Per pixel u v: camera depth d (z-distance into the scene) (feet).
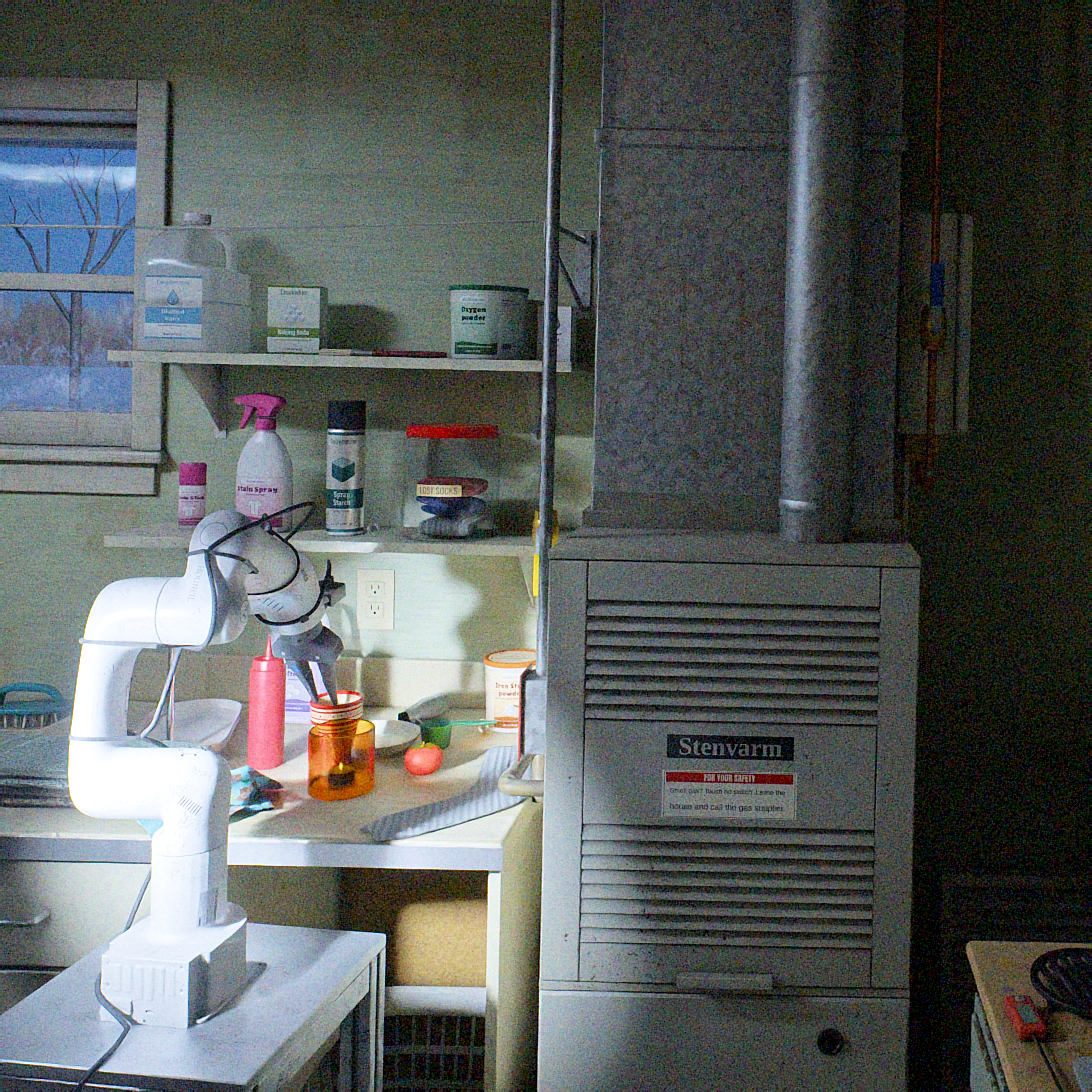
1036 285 7.059
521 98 7.038
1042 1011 4.047
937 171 5.425
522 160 7.042
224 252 6.888
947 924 6.921
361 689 7.007
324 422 7.055
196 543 4.519
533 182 7.044
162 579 4.484
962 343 5.668
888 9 5.386
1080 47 7.045
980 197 7.053
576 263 7.036
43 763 5.328
